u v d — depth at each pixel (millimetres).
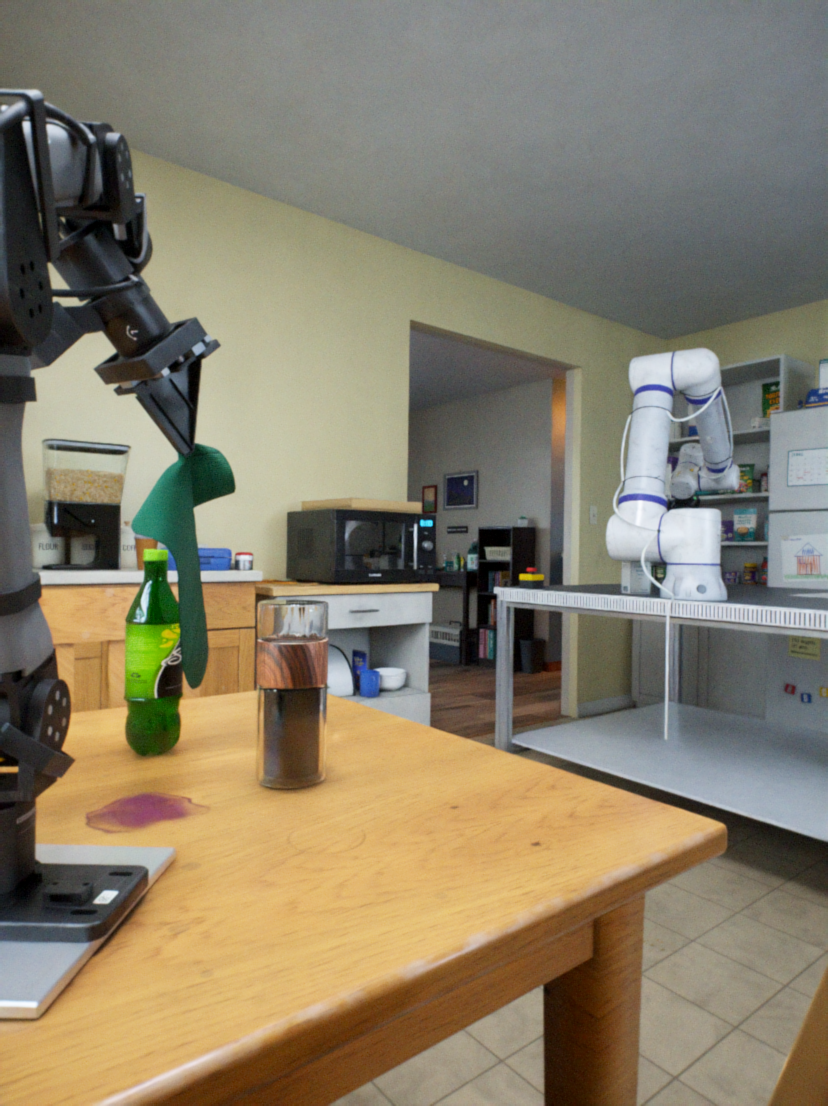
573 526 4175
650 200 2843
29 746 418
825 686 3148
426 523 2839
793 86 2141
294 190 2806
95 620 1085
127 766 734
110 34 1967
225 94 2219
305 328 2981
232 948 403
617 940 589
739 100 2211
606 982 581
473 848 544
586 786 693
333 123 2362
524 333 3829
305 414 2985
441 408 6840
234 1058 322
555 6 1842
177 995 360
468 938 419
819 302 3930
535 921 449
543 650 5682
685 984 1585
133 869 460
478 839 561
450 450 6727
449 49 2006
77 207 521
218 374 2742
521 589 2655
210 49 2020
